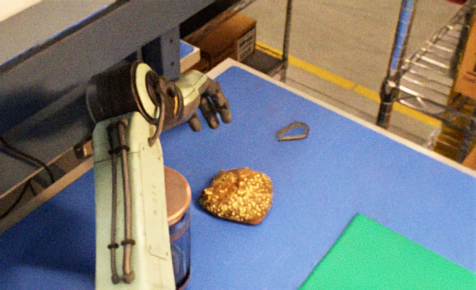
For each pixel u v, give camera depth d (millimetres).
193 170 1076
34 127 1079
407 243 930
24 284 915
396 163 1064
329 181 1040
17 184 1166
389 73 1163
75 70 970
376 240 936
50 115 1099
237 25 2503
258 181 998
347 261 912
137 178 625
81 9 465
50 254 954
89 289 903
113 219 613
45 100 948
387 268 899
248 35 2526
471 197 998
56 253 955
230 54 2475
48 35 452
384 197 1007
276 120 1164
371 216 979
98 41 982
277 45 2968
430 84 2685
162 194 662
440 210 981
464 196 1000
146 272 585
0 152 1042
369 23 3072
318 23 3096
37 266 939
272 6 3241
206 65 2324
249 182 992
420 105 2583
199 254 940
